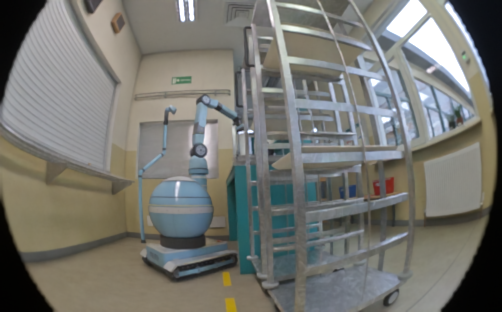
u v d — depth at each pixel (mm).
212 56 3423
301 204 535
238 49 3523
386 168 2411
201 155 1825
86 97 1772
